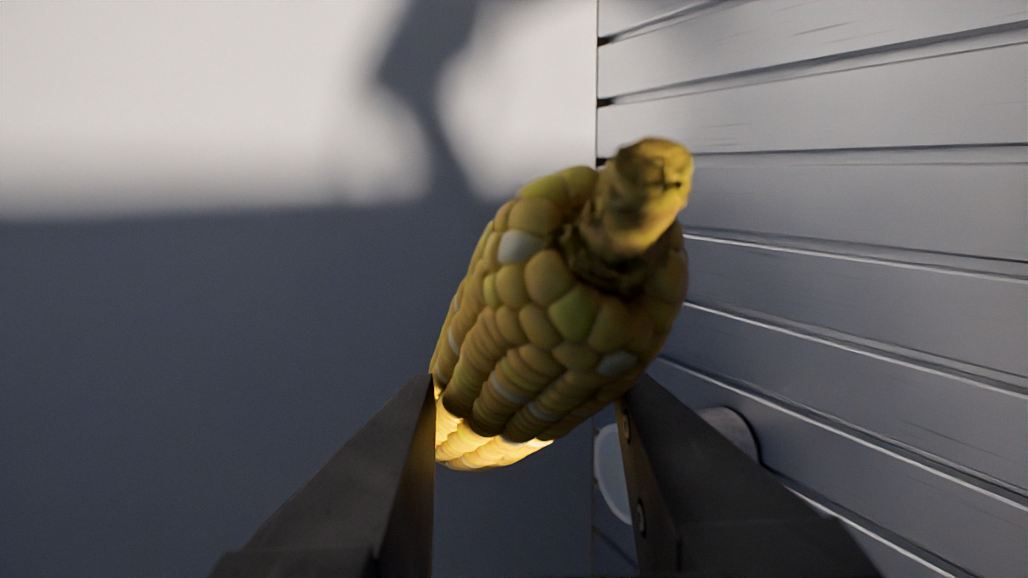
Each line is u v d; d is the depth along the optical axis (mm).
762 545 97
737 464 123
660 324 118
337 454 139
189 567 530
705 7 500
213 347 512
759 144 449
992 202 321
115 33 453
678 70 516
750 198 461
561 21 595
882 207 372
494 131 584
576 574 704
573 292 110
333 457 138
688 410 145
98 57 451
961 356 340
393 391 582
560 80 604
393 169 551
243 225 508
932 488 361
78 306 469
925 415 360
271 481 548
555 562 689
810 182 415
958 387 343
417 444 148
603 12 601
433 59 551
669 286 114
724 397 502
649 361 123
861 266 388
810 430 432
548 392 129
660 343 121
